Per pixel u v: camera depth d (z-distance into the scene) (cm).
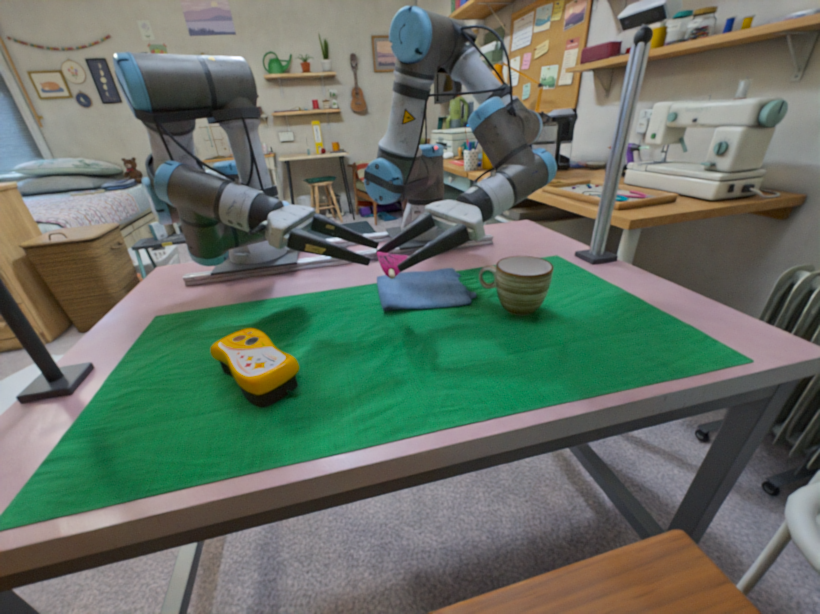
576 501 101.9
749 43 108.1
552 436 38.8
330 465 34.1
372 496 38.0
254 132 57.3
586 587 15.2
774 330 49.2
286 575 89.6
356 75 376.6
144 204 324.8
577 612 14.4
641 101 145.2
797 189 103.0
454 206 55.8
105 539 30.8
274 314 62.1
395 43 58.7
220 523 34.6
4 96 327.9
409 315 58.9
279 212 50.6
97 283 197.0
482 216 55.0
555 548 91.3
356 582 87.3
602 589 15.1
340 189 432.1
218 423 39.7
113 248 200.5
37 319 194.0
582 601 14.7
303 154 383.2
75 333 208.5
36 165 317.6
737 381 42.1
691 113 104.2
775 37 100.6
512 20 215.6
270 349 44.2
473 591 84.2
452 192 262.6
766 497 99.6
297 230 47.9
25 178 353.0
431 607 81.9
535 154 57.0
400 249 82.2
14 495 33.3
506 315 57.0
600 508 99.7
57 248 184.3
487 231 98.1
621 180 136.1
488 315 57.3
